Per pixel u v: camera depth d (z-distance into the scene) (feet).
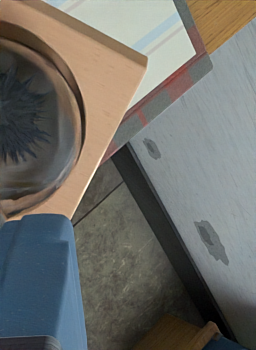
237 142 3.569
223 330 5.625
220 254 4.702
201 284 5.243
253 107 3.254
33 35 0.703
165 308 5.467
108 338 5.141
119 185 4.872
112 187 4.835
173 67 1.666
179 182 4.369
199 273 5.172
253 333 5.314
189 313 5.666
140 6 1.558
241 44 2.984
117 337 5.198
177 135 3.958
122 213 4.950
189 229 4.775
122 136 1.621
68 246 0.339
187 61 1.698
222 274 4.927
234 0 1.788
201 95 3.491
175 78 1.688
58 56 0.715
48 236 0.347
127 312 5.207
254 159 3.571
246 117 3.353
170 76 1.674
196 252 4.975
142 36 1.582
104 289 5.004
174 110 3.783
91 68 0.690
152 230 5.163
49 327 0.271
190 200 4.442
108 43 0.701
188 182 4.282
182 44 1.667
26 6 0.659
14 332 0.266
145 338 5.331
